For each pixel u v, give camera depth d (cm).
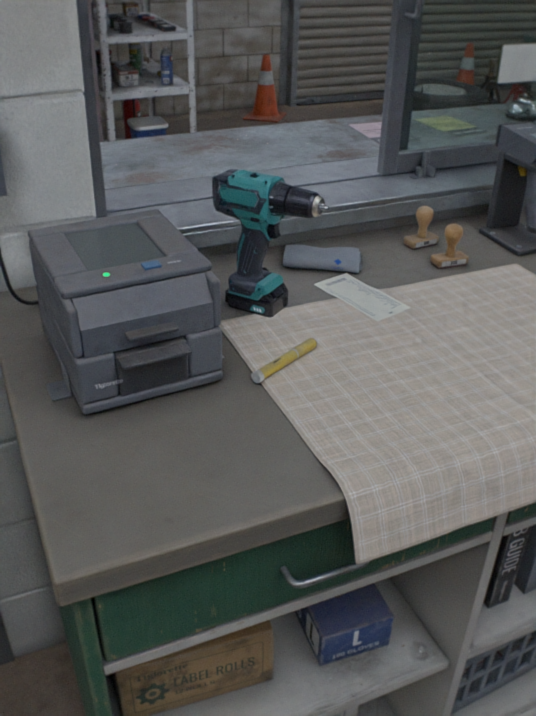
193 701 111.0
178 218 128.1
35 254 97.0
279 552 84.0
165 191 139.3
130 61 408.9
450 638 116.9
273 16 556.8
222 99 574.3
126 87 390.6
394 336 109.3
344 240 139.2
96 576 71.4
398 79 138.4
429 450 86.4
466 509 86.2
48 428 89.6
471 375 100.9
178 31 380.5
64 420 91.1
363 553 81.6
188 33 377.1
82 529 75.7
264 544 82.2
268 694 112.9
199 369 95.2
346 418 92.2
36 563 153.1
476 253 135.5
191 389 97.2
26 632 162.2
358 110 586.7
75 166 115.2
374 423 91.5
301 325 111.5
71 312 83.5
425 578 120.8
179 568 75.6
